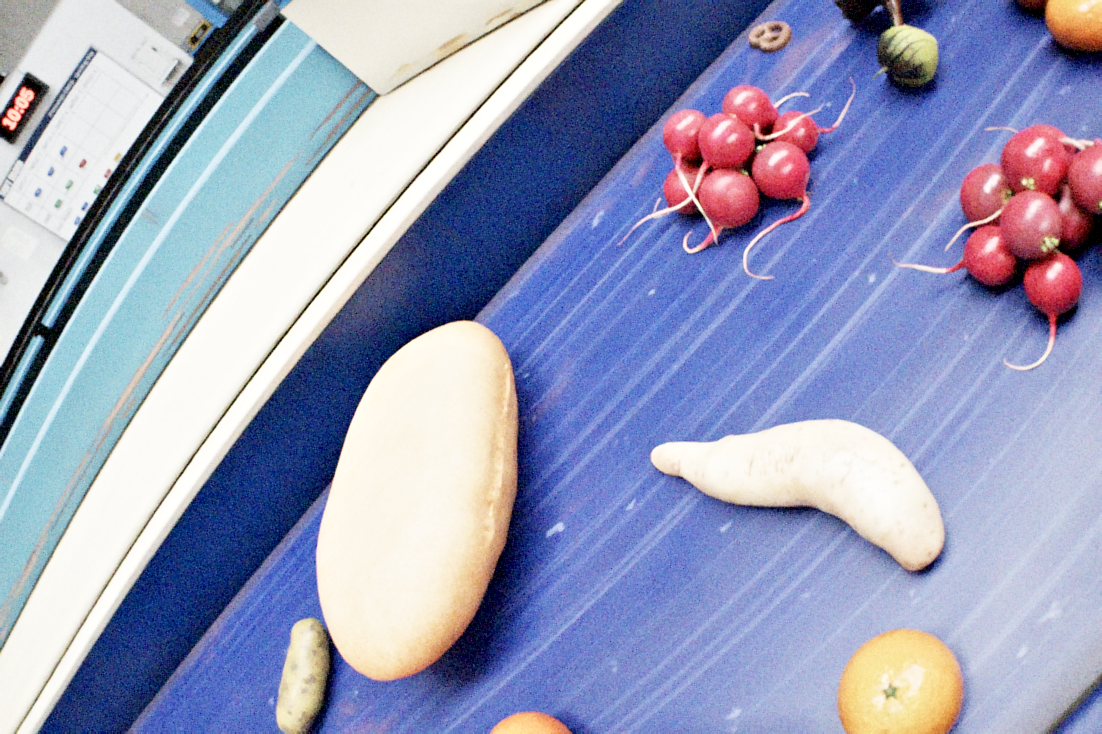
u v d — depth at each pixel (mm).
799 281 421
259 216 748
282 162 727
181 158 962
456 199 564
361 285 570
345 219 619
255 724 561
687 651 356
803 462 320
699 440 417
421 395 475
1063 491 264
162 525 601
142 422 773
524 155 568
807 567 336
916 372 344
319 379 599
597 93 563
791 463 325
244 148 700
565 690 391
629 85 571
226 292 763
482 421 449
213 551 645
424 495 416
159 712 685
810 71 499
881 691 244
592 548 429
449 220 572
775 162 429
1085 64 337
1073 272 277
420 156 578
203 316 784
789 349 404
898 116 424
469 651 451
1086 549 246
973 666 258
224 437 585
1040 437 283
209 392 651
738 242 469
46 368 1022
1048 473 273
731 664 337
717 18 567
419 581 391
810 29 521
